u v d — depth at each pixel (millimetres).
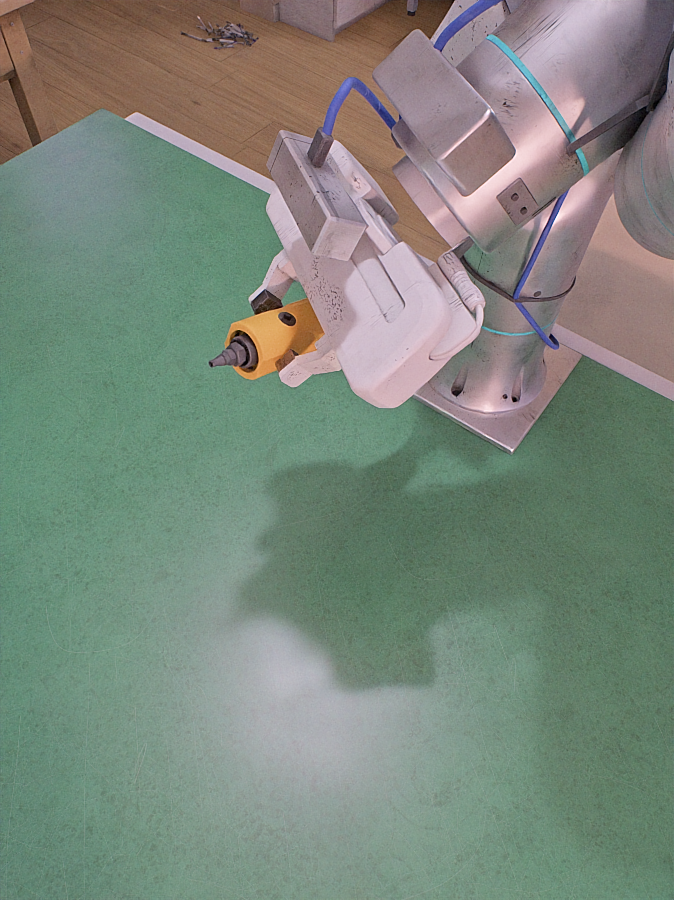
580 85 347
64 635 656
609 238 1272
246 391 829
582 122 357
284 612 676
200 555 707
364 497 752
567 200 591
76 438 783
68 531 717
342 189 380
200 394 824
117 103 2637
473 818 581
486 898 549
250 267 952
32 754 597
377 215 443
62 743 602
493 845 570
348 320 413
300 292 927
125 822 570
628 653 665
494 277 667
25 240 967
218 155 1100
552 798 592
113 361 848
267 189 1055
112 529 720
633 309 1344
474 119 336
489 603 689
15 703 620
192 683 635
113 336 871
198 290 923
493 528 736
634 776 604
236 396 824
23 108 1636
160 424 798
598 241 1291
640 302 1323
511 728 623
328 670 646
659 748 617
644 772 606
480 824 579
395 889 551
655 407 837
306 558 709
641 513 753
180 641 656
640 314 1341
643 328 1359
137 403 813
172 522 727
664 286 1269
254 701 628
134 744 604
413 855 564
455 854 566
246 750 605
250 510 738
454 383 808
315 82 2773
